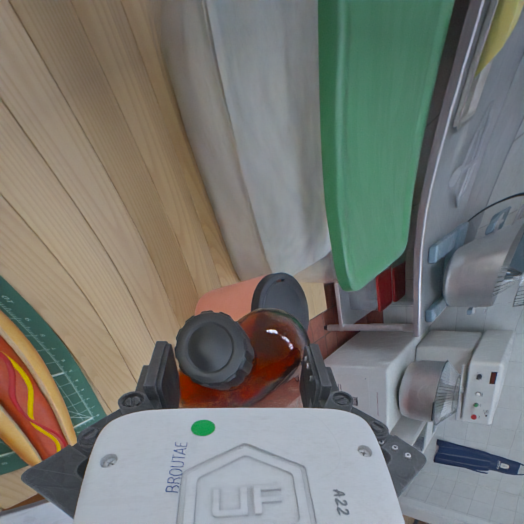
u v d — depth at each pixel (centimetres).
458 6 172.7
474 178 175.9
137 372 33.6
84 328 28.3
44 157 26.5
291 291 33.0
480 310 206.9
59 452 11.1
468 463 290.1
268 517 8.2
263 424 10.2
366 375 191.1
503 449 263.5
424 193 136.2
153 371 13.1
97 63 28.9
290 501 8.6
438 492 307.6
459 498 296.3
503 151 171.3
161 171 31.4
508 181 175.9
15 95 26.1
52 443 25.8
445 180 143.9
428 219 141.9
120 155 29.3
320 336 211.4
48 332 26.3
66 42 28.0
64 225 26.8
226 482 8.7
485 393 180.4
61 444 26.4
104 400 31.5
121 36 30.1
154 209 31.1
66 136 27.3
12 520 37.8
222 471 8.9
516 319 199.2
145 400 12.3
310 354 15.6
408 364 209.1
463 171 152.1
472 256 151.3
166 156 31.8
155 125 31.2
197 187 34.0
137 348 32.8
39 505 39.3
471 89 134.7
